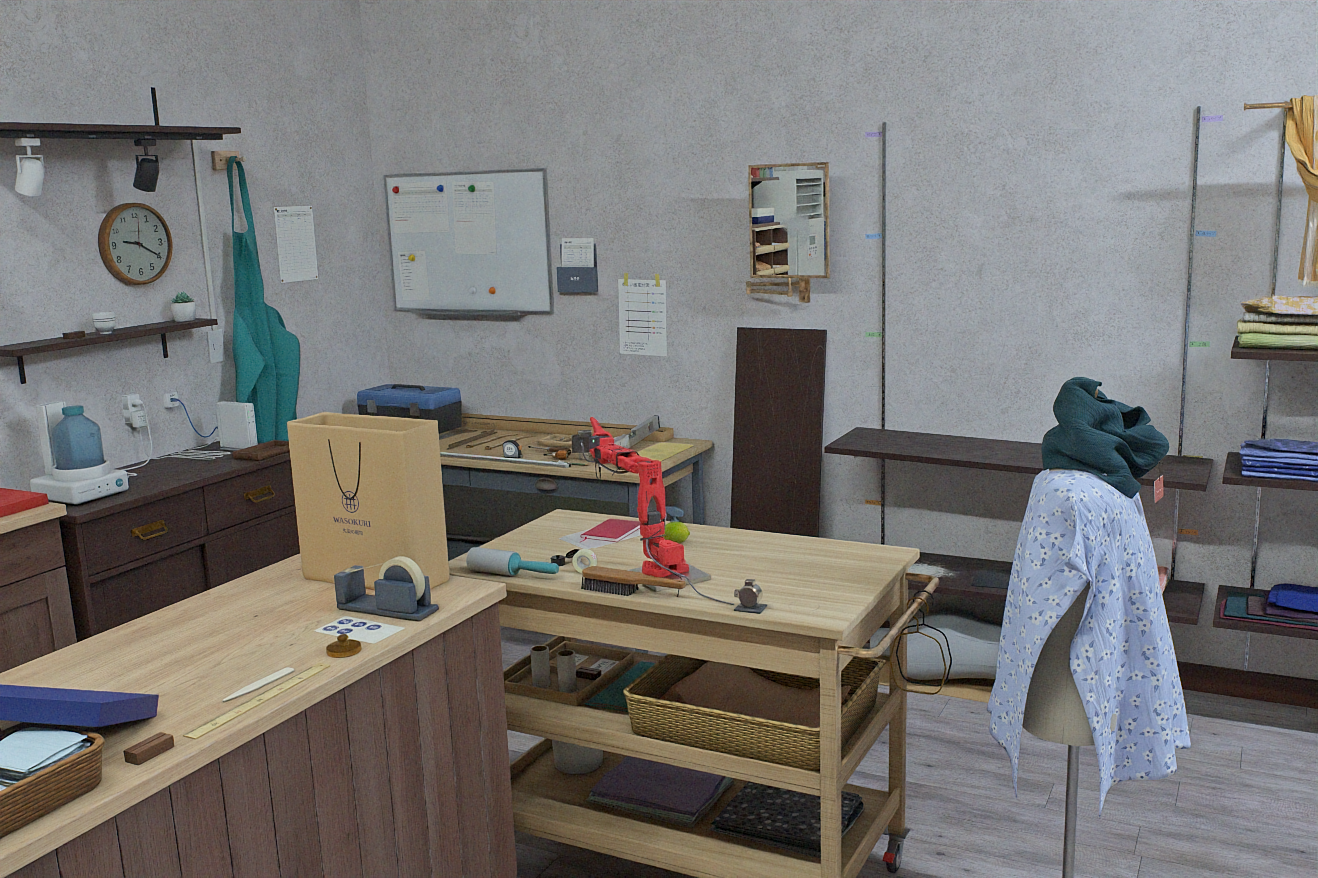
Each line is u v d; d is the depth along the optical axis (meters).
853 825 2.895
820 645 2.457
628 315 4.733
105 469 3.672
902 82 4.061
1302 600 3.555
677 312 4.632
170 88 4.201
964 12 3.923
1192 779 3.440
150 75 4.123
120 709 1.852
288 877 2.087
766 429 4.478
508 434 4.878
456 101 4.899
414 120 5.013
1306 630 3.503
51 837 1.643
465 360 5.146
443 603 2.492
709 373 4.623
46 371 3.847
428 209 5.058
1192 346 3.812
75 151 3.886
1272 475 3.471
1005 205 3.989
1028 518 2.407
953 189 4.057
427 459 2.539
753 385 4.490
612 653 3.260
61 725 1.810
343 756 2.195
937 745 3.706
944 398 4.219
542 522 3.244
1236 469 3.591
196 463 4.109
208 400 4.449
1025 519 2.433
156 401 4.240
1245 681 3.934
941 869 3.045
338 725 2.178
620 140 4.593
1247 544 3.857
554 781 3.162
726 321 4.545
